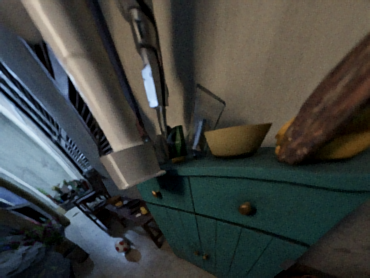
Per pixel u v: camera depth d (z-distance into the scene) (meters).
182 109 0.437
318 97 0.129
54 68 0.670
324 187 0.141
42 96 0.968
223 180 0.248
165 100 0.306
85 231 2.005
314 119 0.130
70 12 0.116
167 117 0.497
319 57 0.231
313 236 0.212
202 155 0.396
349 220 0.382
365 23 0.210
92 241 1.676
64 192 3.760
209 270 0.815
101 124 0.167
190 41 0.301
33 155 2.935
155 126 0.569
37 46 0.715
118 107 0.156
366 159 0.143
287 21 0.230
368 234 0.375
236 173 0.210
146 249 1.297
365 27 0.211
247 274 0.521
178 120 0.485
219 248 0.495
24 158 2.859
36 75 0.816
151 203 0.576
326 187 0.139
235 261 0.497
